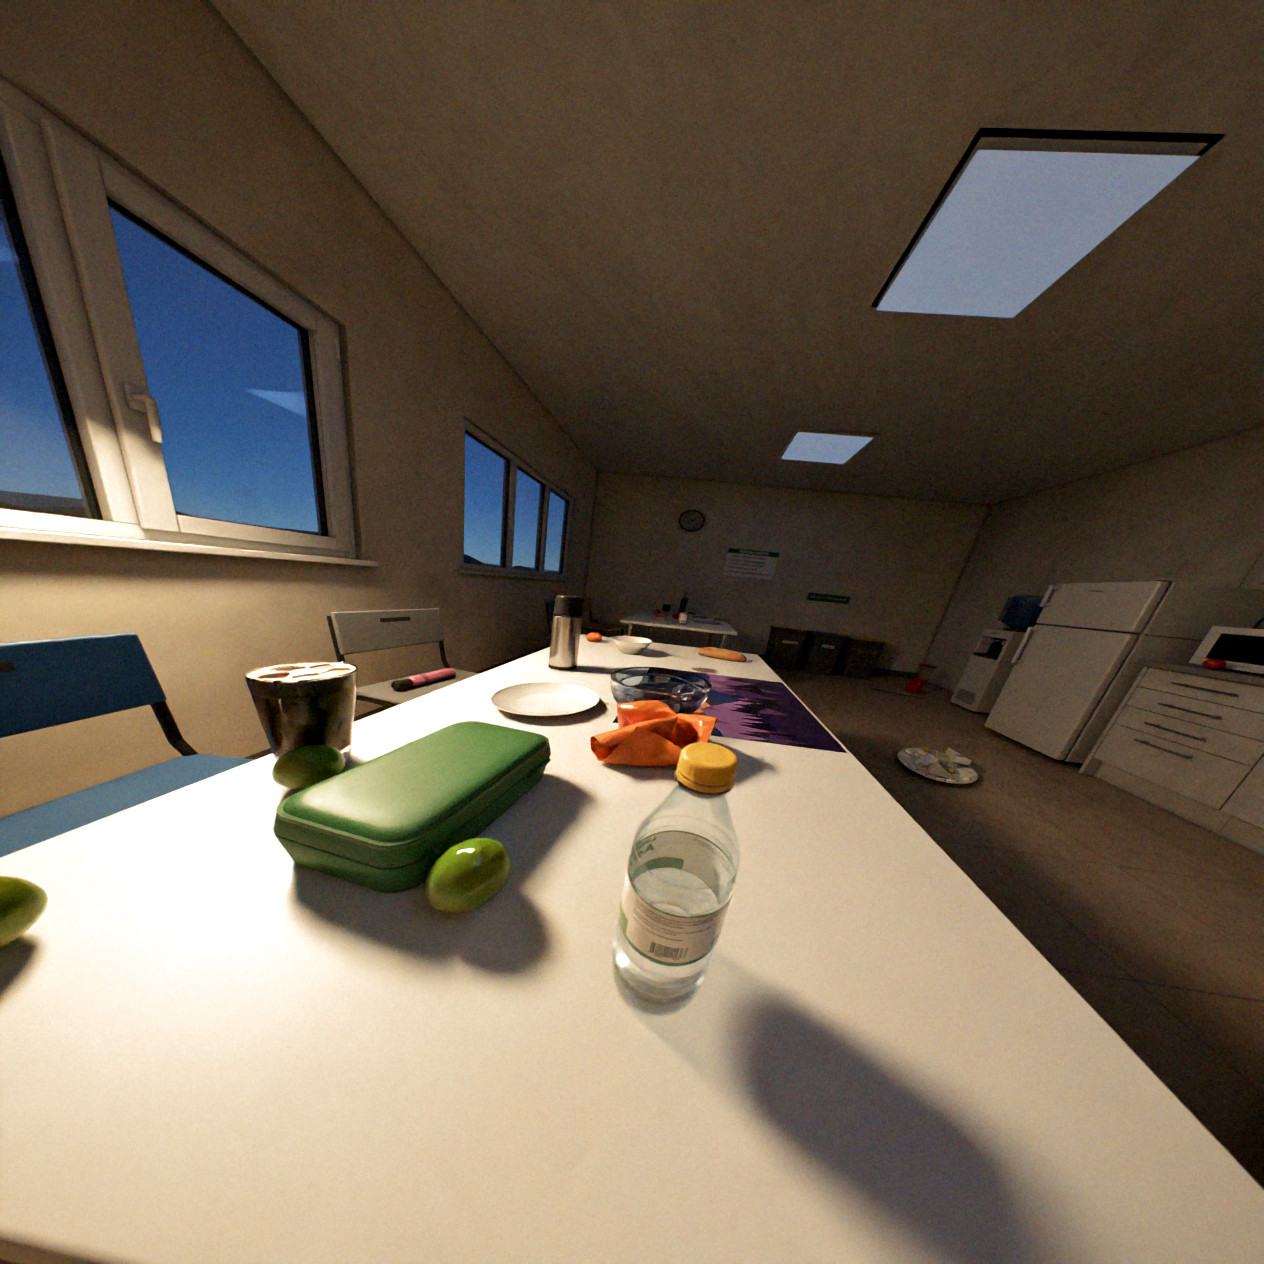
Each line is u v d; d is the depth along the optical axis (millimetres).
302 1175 143
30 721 560
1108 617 1989
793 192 1097
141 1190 136
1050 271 1233
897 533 3985
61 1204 131
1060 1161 168
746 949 253
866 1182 156
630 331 1778
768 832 382
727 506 4065
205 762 725
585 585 4475
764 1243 139
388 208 1282
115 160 769
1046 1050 212
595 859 320
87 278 754
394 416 1497
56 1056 168
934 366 1798
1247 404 1833
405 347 1483
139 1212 131
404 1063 178
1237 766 1474
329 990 204
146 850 281
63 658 591
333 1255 127
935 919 295
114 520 864
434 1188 143
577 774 455
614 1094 175
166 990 196
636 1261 132
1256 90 801
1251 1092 650
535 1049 188
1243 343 1469
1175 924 1017
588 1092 174
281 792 364
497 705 621
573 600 892
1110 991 807
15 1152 141
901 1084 189
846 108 899
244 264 977
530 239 1343
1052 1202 156
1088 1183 162
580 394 2440
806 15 763
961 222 1110
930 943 273
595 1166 153
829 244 1244
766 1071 189
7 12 626
